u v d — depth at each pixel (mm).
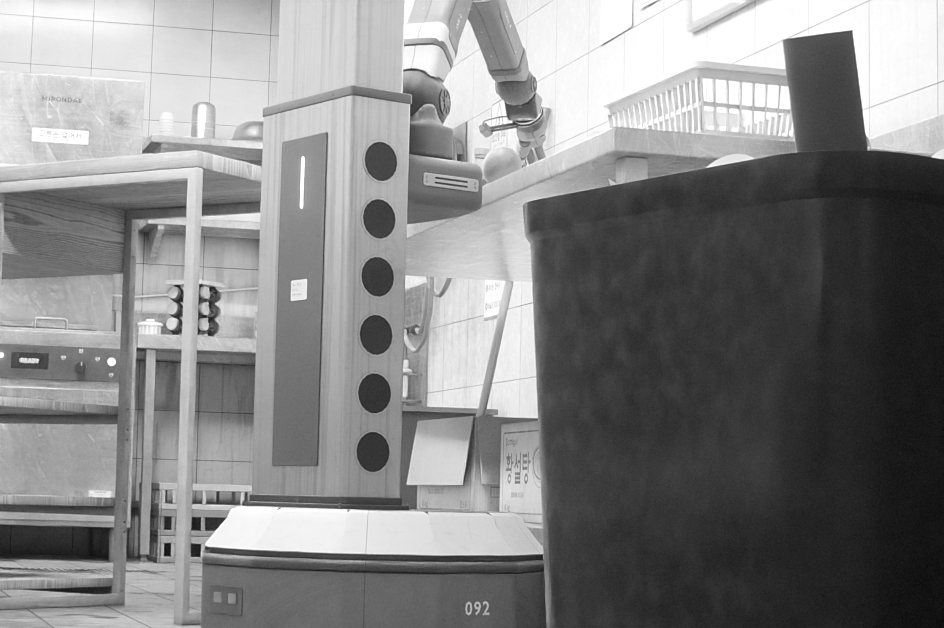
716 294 1356
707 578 1354
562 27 5425
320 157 3288
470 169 3399
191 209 4307
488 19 3771
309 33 3375
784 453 1297
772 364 1307
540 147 4100
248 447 8578
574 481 1483
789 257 1299
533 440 4052
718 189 1351
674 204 1390
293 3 3422
